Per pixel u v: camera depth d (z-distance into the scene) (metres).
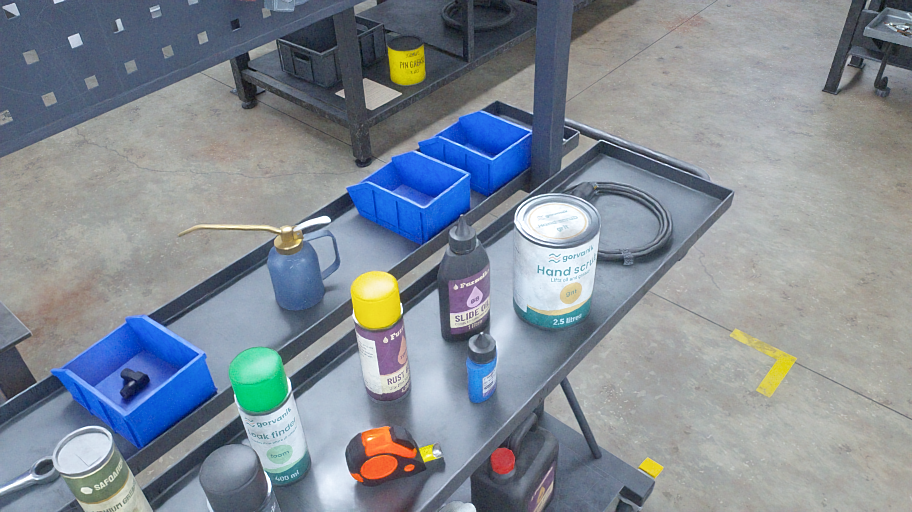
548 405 2.186
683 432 2.097
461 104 3.577
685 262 2.647
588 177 1.450
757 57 3.845
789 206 2.875
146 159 3.298
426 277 1.212
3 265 2.768
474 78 3.777
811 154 3.144
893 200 2.881
